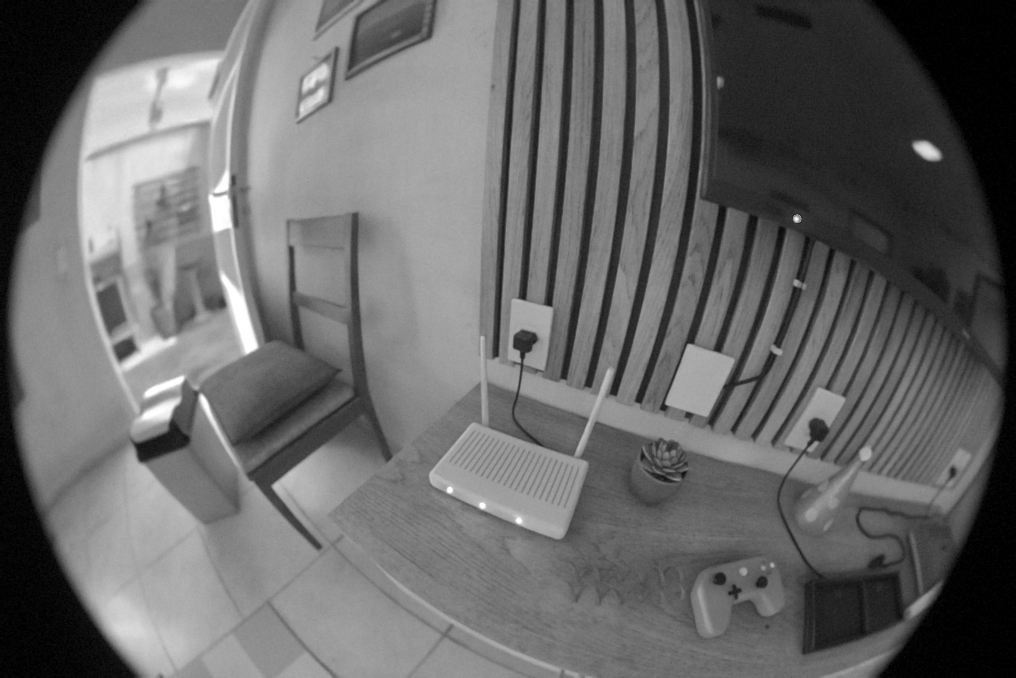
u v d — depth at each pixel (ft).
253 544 1.791
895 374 0.526
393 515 1.061
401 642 1.416
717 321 1.098
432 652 1.382
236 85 1.170
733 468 1.284
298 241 2.289
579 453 1.309
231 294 3.452
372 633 1.427
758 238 0.866
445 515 1.101
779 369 0.988
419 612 1.724
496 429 1.618
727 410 1.203
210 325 6.230
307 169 2.263
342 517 0.995
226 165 1.781
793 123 0.380
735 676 0.280
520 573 0.879
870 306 0.592
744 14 0.246
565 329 1.511
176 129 3.291
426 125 1.491
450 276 1.877
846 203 0.373
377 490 1.164
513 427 1.640
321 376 2.114
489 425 1.644
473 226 1.645
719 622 0.497
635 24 0.690
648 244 1.182
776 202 0.529
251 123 2.736
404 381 2.647
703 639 0.498
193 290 5.951
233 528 1.834
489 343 1.802
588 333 1.455
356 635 1.363
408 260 2.012
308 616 1.364
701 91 0.741
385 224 1.990
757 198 0.560
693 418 1.321
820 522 0.691
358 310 2.185
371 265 2.248
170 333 5.110
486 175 1.366
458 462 1.255
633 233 1.152
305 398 2.021
